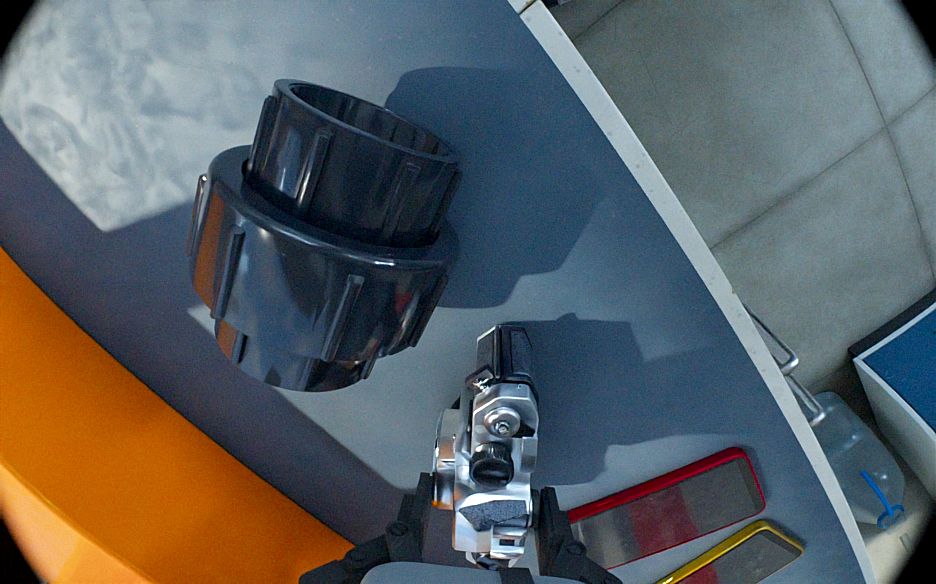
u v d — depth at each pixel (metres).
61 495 0.219
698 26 0.661
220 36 0.206
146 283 0.269
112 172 0.238
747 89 0.695
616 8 0.659
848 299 0.846
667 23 0.662
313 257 0.140
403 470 0.325
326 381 0.186
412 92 0.214
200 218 0.156
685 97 0.709
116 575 0.232
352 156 0.140
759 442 0.299
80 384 0.265
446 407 0.297
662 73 0.695
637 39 0.676
